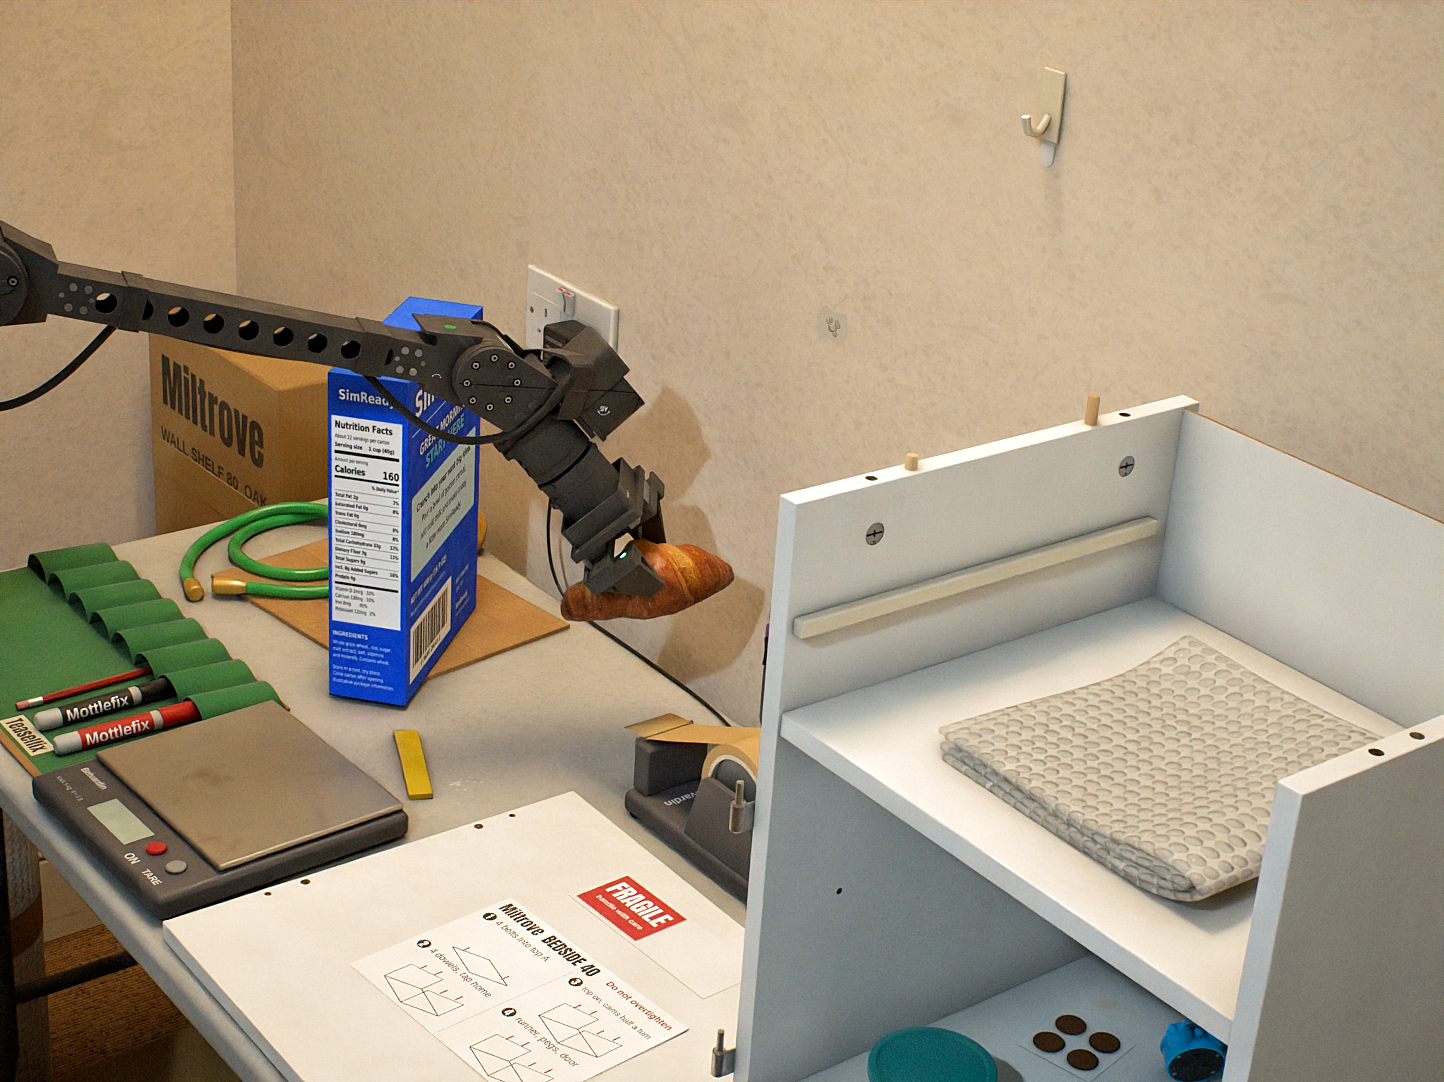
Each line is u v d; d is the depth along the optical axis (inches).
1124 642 61.54
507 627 88.89
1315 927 45.89
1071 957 68.30
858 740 55.85
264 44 104.42
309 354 71.11
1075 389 68.74
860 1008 63.03
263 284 109.35
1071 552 60.86
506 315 92.92
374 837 74.22
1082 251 67.39
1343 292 60.38
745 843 72.54
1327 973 46.84
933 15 70.26
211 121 107.75
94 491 110.94
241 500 103.16
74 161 104.32
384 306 100.62
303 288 106.24
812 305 77.61
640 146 83.45
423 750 80.49
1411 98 57.55
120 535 112.68
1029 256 69.13
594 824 75.70
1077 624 62.33
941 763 55.11
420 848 73.73
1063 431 59.84
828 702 57.47
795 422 79.61
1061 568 61.42
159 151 106.69
